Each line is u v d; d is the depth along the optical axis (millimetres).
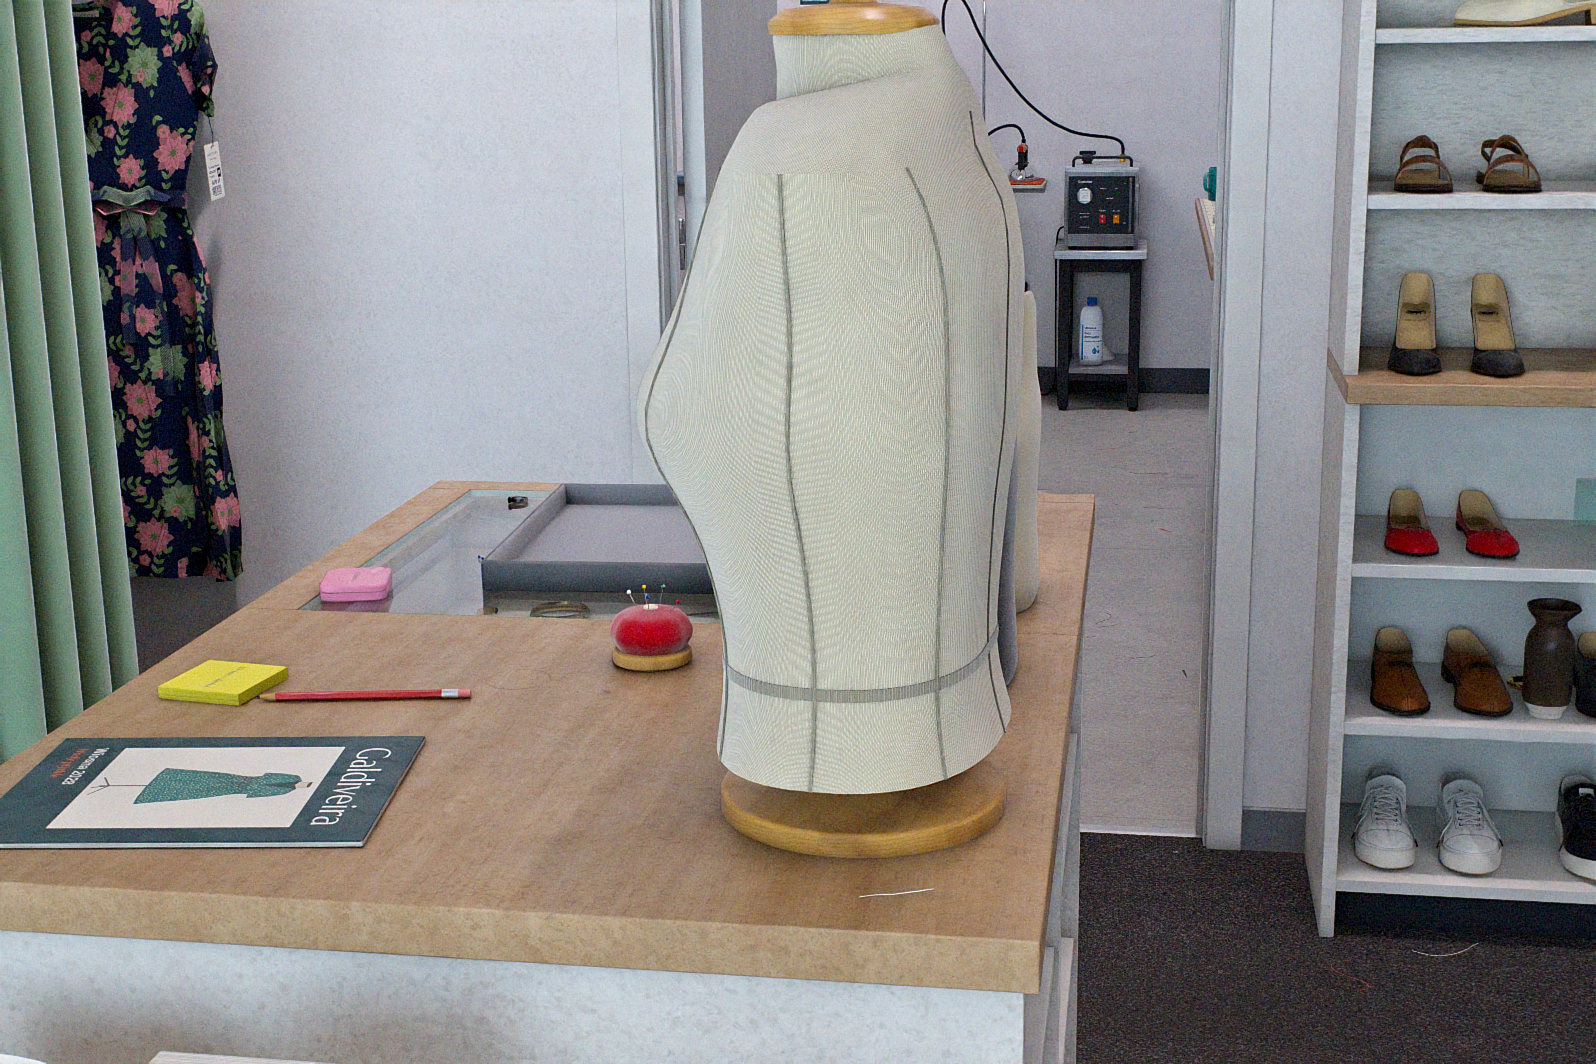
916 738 1313
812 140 1189
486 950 1289
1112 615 5083
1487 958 3211
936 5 7864
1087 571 2109
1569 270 3315
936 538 1283
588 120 3534
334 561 2128
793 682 1307
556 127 3546
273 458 3780
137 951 1343
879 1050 1272
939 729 1323
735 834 1396
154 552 3793
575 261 3597
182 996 1346
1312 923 3344
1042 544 2152
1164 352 8034
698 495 1291
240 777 1503
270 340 3726
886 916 1264
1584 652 3407
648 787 1484
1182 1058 2918
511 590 2007
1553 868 3297
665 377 1285
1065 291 7634
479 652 1811
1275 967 3192
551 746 1572
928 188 1218
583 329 3624
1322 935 3294
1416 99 3292
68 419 2818
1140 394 8050
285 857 1369
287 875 1340
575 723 1623
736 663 1339
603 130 3533
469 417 3698
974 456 1289
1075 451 7012
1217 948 3260
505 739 1589
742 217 1190
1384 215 3342
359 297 3678
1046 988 1779
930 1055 1267
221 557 3738
